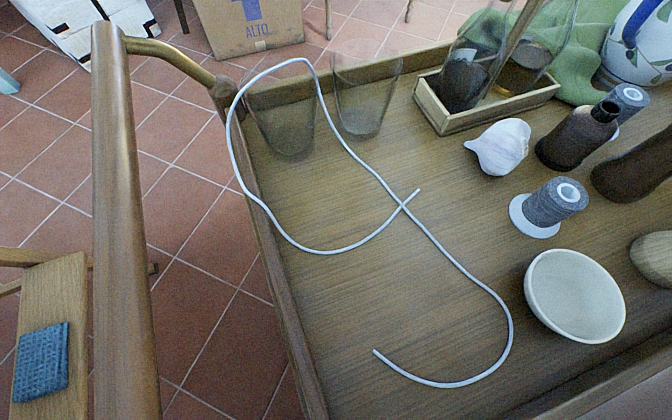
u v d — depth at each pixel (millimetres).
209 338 854
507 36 287
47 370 490
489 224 310
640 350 244
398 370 245
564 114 383
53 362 496
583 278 269
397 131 365
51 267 586
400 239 301
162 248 972
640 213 319
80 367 509
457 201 322
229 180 1096
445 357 252
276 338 856
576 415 209
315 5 1613
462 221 311
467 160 347
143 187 1075
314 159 344
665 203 326
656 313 272
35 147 1147
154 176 1098
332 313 267
